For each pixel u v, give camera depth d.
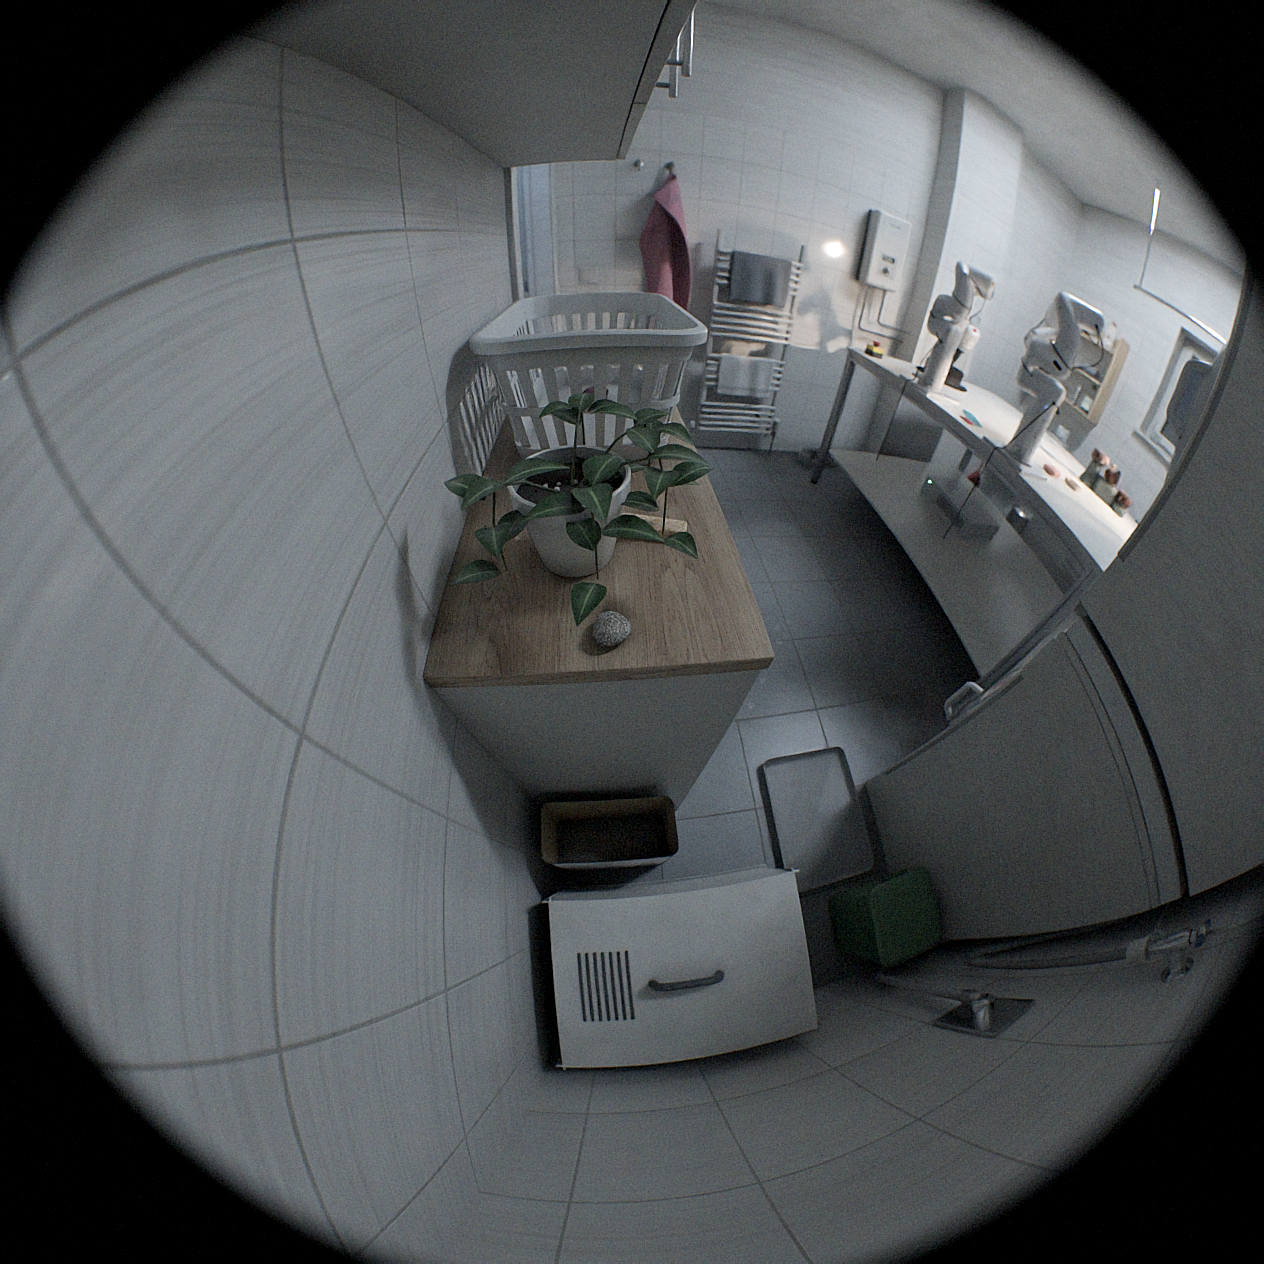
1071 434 1.552
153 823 0.062
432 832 0.335
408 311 0.291
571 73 0.133
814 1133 0.154
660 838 0.871
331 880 0.171
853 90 0.545
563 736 0.519
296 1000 0.092
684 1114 0.259
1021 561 1.523
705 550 0.494
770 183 1.113
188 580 0.104
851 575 1.700
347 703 0.237
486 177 0.392
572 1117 0.257
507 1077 0.276
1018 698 0.543
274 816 0.141
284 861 0.137
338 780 0.210
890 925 0.614
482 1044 0.266
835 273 1.484
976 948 0.509
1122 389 0.972
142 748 0.068
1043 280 1.106
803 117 0.765
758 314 1.717
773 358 1.926
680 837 1.019
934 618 1.550
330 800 0.196
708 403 2.061
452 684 0.384
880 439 2.189
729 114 0.812
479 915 0.395
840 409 1.795
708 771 1.147
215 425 0.109
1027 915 0.380
